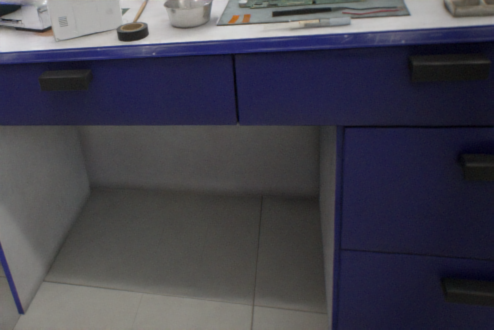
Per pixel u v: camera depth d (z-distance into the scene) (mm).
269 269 1374
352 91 814
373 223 913
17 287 1340
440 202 857
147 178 1764
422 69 735
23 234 1373
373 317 1010
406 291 959
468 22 728
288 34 803
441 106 784
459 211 855
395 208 887
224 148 1619
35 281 1432
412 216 884
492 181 815
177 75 891
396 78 785
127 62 908
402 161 843
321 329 1186
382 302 987
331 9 850
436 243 895
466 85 760
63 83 928
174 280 1396
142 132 1682
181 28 919
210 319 1261
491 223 848
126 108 954
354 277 979
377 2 860
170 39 875
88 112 983
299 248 1424
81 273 1478
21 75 989
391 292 970
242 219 1573
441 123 796
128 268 1465
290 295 1286
